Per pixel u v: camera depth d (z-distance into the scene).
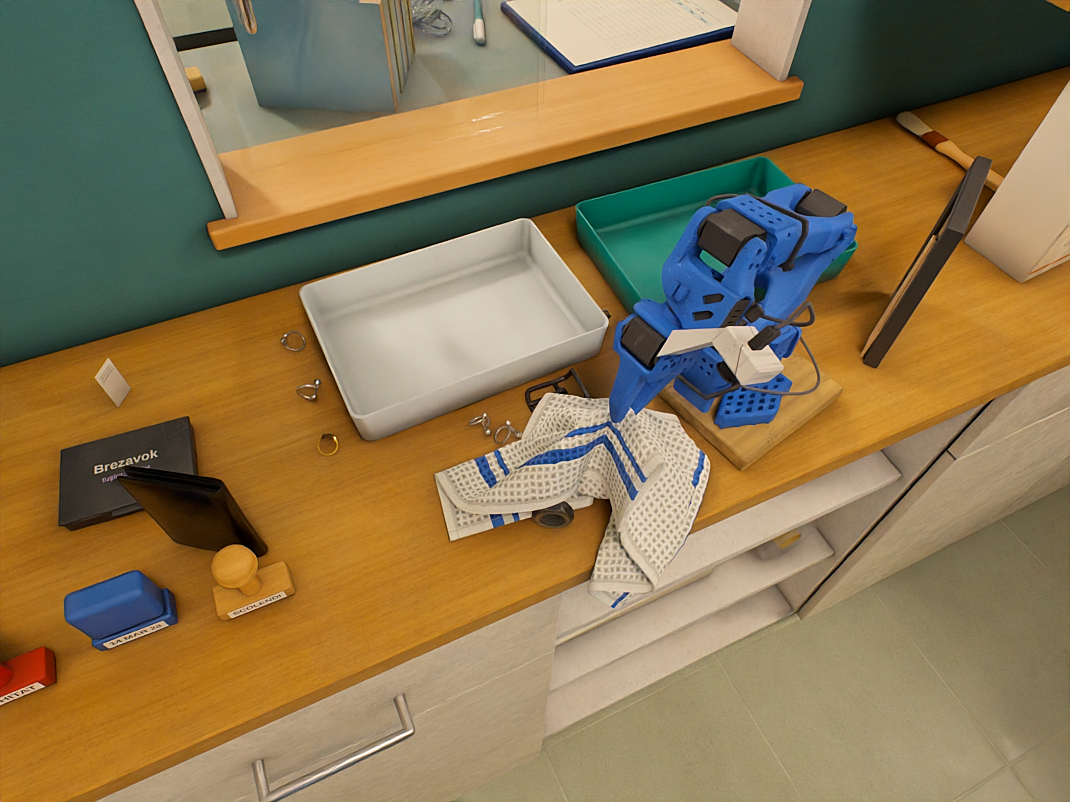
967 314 0.772
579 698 1.269
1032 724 1.357
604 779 1.286
